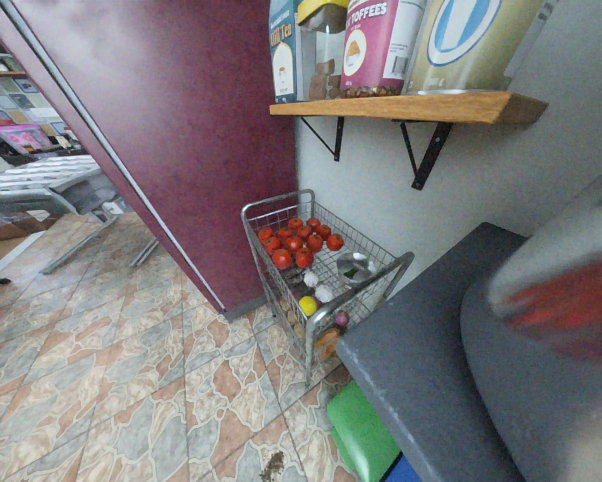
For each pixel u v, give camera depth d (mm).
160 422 674
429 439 81
